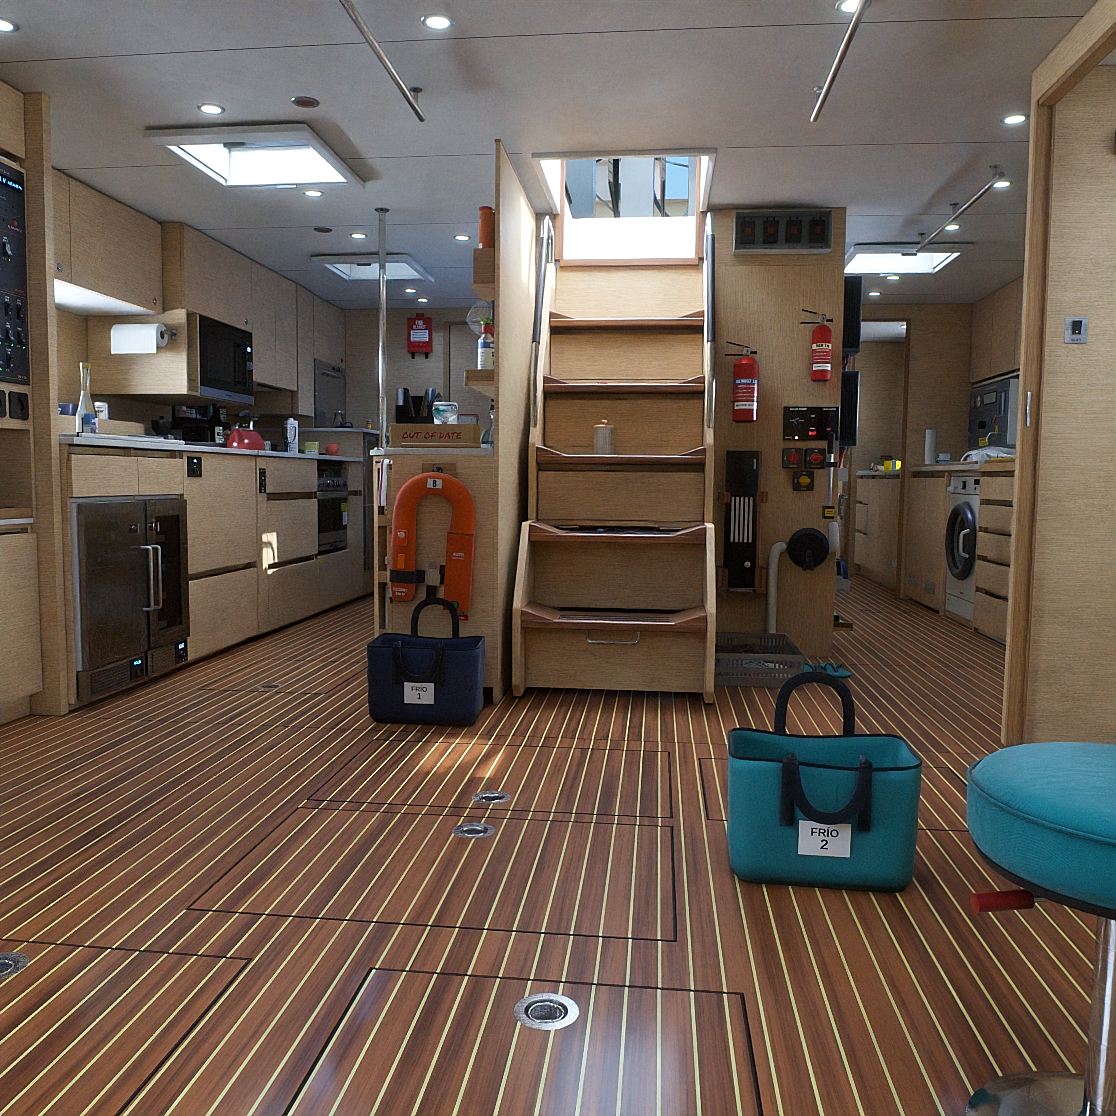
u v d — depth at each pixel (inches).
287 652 166.91
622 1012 54.90
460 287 232.64
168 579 147.99
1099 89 104.36
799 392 164.14
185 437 197.15
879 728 119.14
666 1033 52.82
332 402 254.48
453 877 73.43
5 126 111.50
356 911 67.43
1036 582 109.66
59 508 120.04
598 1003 55.83
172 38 100.42
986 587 189.59
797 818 71.22
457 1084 48.13
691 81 110.63
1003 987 57.77
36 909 66.86
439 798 91.60
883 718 124.22
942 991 57.32
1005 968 60.06
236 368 197.47
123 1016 53.73
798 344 163.47
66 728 115.06
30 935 63.04
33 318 117.02
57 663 120.61
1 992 55.95
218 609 161.35
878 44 100.37
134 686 138.55
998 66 105.10
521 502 149.19
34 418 118.12
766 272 163.04
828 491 163.02
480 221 125.99
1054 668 110.25
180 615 147.15
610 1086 48.09
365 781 96.48
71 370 173.06
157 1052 50.40
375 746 109.11
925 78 108.68
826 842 70.77
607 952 61.94
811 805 69.49
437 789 94.26
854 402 166.34
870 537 296.57
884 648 176.75
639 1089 47.87
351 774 98.70
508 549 137.11
